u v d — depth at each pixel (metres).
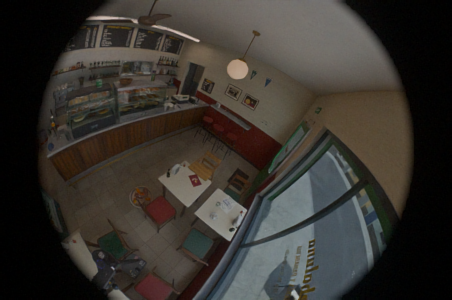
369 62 0.253
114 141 1.715
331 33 0.327
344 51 0.381
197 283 0.931
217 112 3.882
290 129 2.974
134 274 0.747
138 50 2.285
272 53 1.506
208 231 1.903
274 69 2.566
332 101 1.262
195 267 1.308
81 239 0.428
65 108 1.088
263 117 3.230
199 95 3.960
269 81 2.759
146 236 1.368
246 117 3.476
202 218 1.393
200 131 4.008
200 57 3.353
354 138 0.557
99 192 1.379
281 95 2.761
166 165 2.607
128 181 1.879
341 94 1.032
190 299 0.633
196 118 3.853
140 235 1.328
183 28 1.780
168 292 0.647
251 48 1.823
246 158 4.002
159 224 1.308
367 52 0.210
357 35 0.178
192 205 2.183
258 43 1.354
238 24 0.939
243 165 3.802
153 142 2.774
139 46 2.204
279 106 2.899
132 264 0.847
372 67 0.259
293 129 2.932
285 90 2.658
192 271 1.236
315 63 0.902
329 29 0.307
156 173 2.336
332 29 0.289
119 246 0.793
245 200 2.741
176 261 1.276
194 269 1.275
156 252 1.251
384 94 0.288
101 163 1.606
